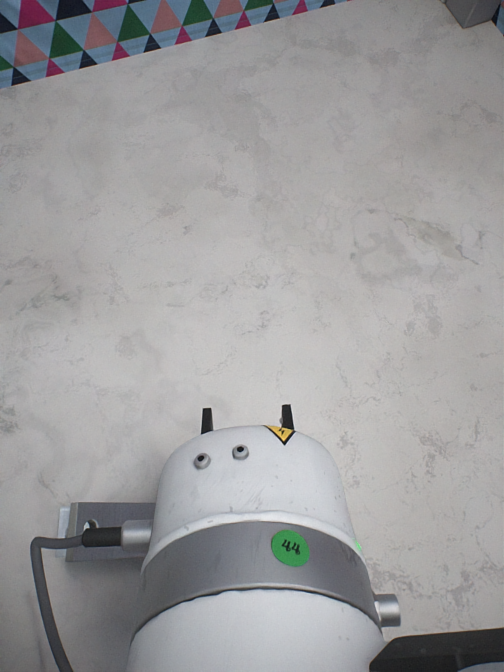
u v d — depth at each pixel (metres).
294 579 0.134
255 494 0.170
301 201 0.448
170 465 0.197
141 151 0.458
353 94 0.496
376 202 0.452
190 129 0.470
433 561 0.348
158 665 0.124
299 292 0.416
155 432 0.369
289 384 0.387
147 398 0.378
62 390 0.377
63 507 0.340
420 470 0.370
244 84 0.493
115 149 0.457
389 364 0.398
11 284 0.405
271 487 0.173
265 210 0.442
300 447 0.192
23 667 0.314
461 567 0.348
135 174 0.449
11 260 0.412
